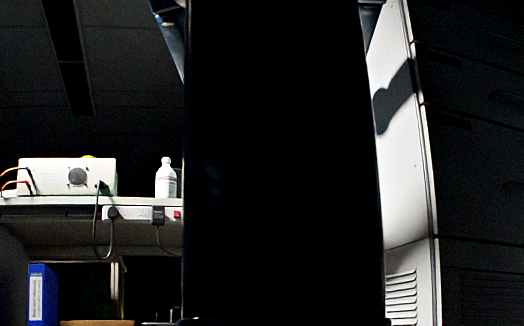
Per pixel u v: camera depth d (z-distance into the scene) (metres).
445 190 1.042
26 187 1.365
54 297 1.589
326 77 0.534
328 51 0.534
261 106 0.542
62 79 4.024
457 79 1.066
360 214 0.533
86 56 3.724
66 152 6.069
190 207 0.570
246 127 0.545
